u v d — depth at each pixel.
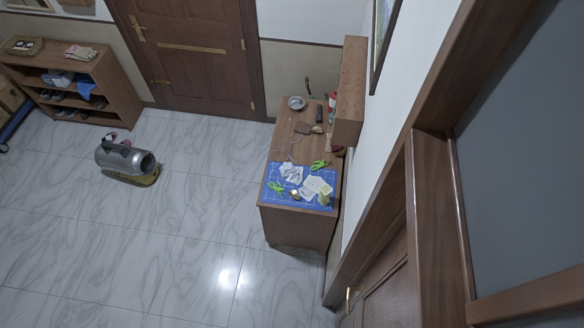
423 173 0.549
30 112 3.421
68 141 3.216
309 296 2.433
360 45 1.644
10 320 2.349
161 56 2.801
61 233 2.703
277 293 2.445
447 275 0.458
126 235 2.692
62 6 2.536
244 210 2.812
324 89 2.823
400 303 0.892
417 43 0.664
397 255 0.973
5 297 2.434
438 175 0.547
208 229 2.719
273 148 2.166
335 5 2.162
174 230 2.715
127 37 2.673
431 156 0.567
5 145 3.116
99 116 3.291
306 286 2.472
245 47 2.553
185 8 2.359
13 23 2.771
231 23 2.399
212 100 3.180
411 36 0.726
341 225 1.748
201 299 2.423
